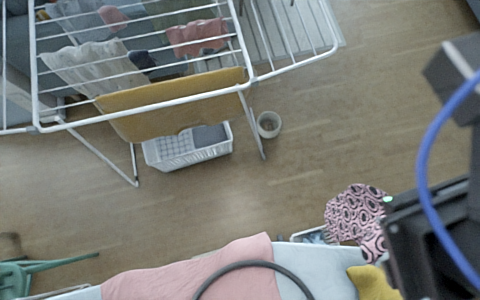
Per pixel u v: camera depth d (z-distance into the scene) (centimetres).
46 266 117.8
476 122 13.0
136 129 90.2
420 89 178.6
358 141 168.3
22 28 117.9
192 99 75.4
